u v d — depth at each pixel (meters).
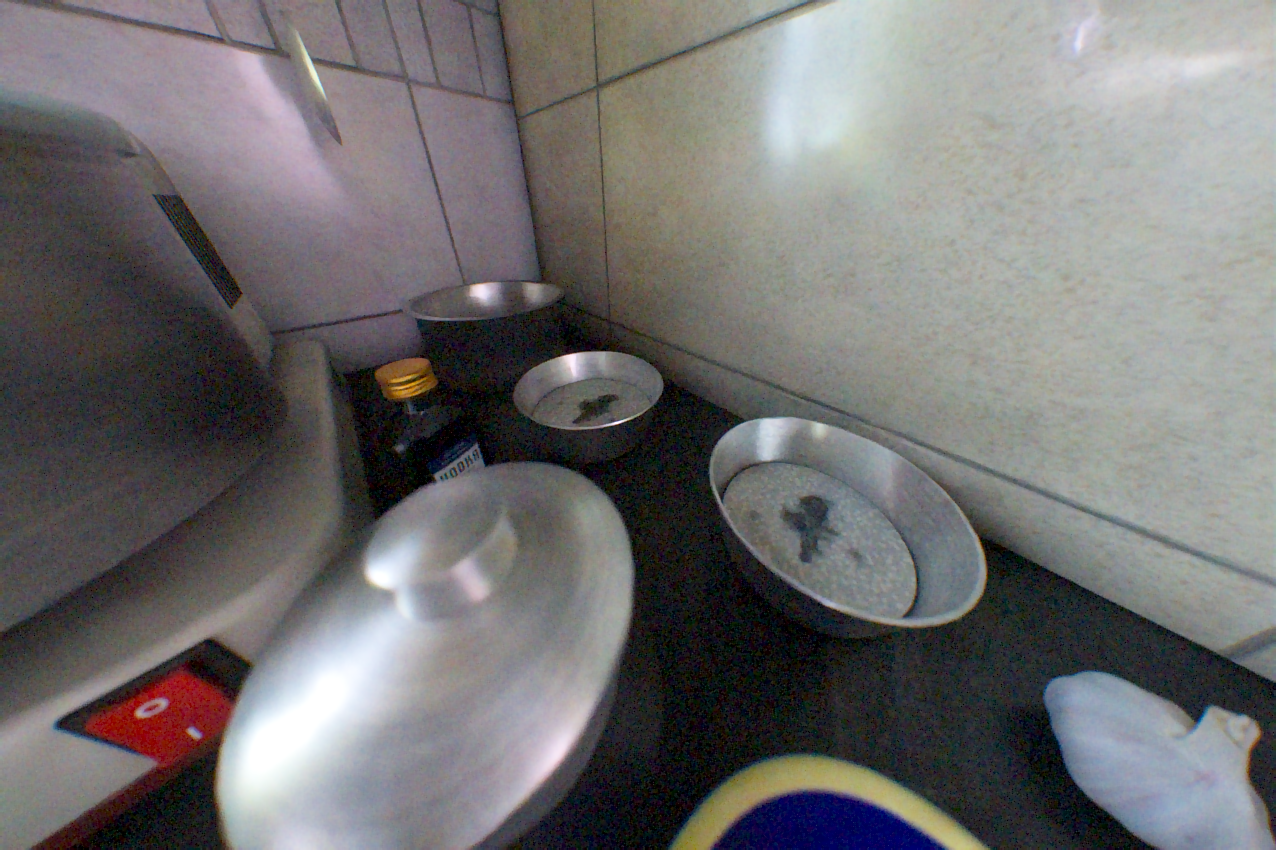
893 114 0.206
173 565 0.146
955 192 0.198
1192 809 0.116
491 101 0.488
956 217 0.202
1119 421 0.183
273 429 0.186
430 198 0.479
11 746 0.101
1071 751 0.140
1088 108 0.157
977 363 0.218
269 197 0.374
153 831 0.132
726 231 0.319
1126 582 0.202
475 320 0.369
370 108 0.404
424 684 0.069
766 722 0.161
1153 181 0.151
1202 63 0.135
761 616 0.202
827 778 0.103
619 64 0.343
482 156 0.506
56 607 0.130
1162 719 0.131
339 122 0.391
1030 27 0.161
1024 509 0.226
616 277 0.473
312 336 0.443
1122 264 0.165
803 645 0.189
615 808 0.120
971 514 0.250
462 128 0.476
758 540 0.220
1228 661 0.184
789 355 0.316
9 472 0.101
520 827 0.080
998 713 0.164
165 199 0.252
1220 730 0.114
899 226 0.223
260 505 0.175
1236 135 0.135
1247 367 0.150
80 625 0.125
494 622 0.078
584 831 0.114
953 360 0.226
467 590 0.078
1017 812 0.137
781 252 0.287
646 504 0.277
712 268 0.346
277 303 0.409
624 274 0.457
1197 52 0.135
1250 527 0.164
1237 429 0.157
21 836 0.109
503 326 0.393
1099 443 0.191
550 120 0.460
